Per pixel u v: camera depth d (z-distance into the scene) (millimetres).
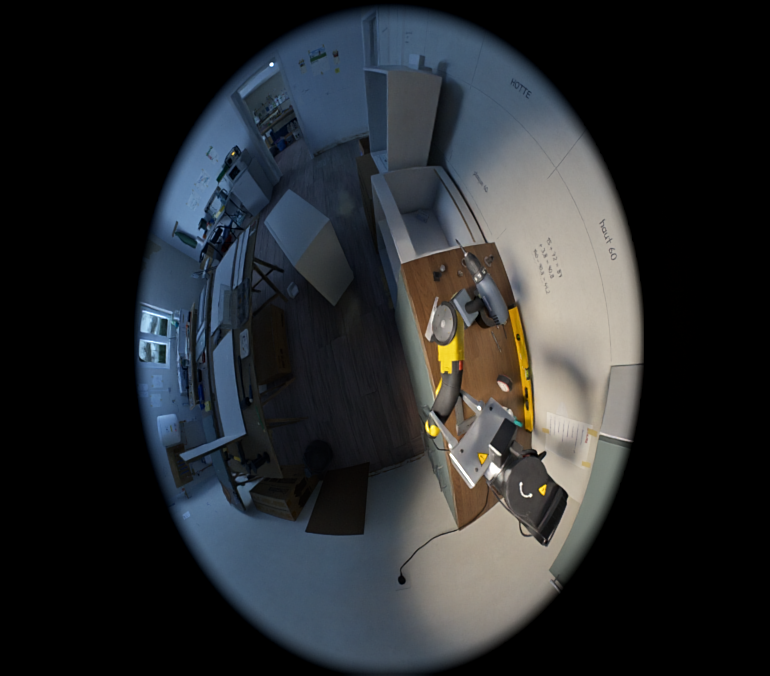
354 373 1431
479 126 291
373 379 1426
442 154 649
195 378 630
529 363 522
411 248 611
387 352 1446
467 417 517
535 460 80
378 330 1463
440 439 581
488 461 153
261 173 1215
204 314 688
